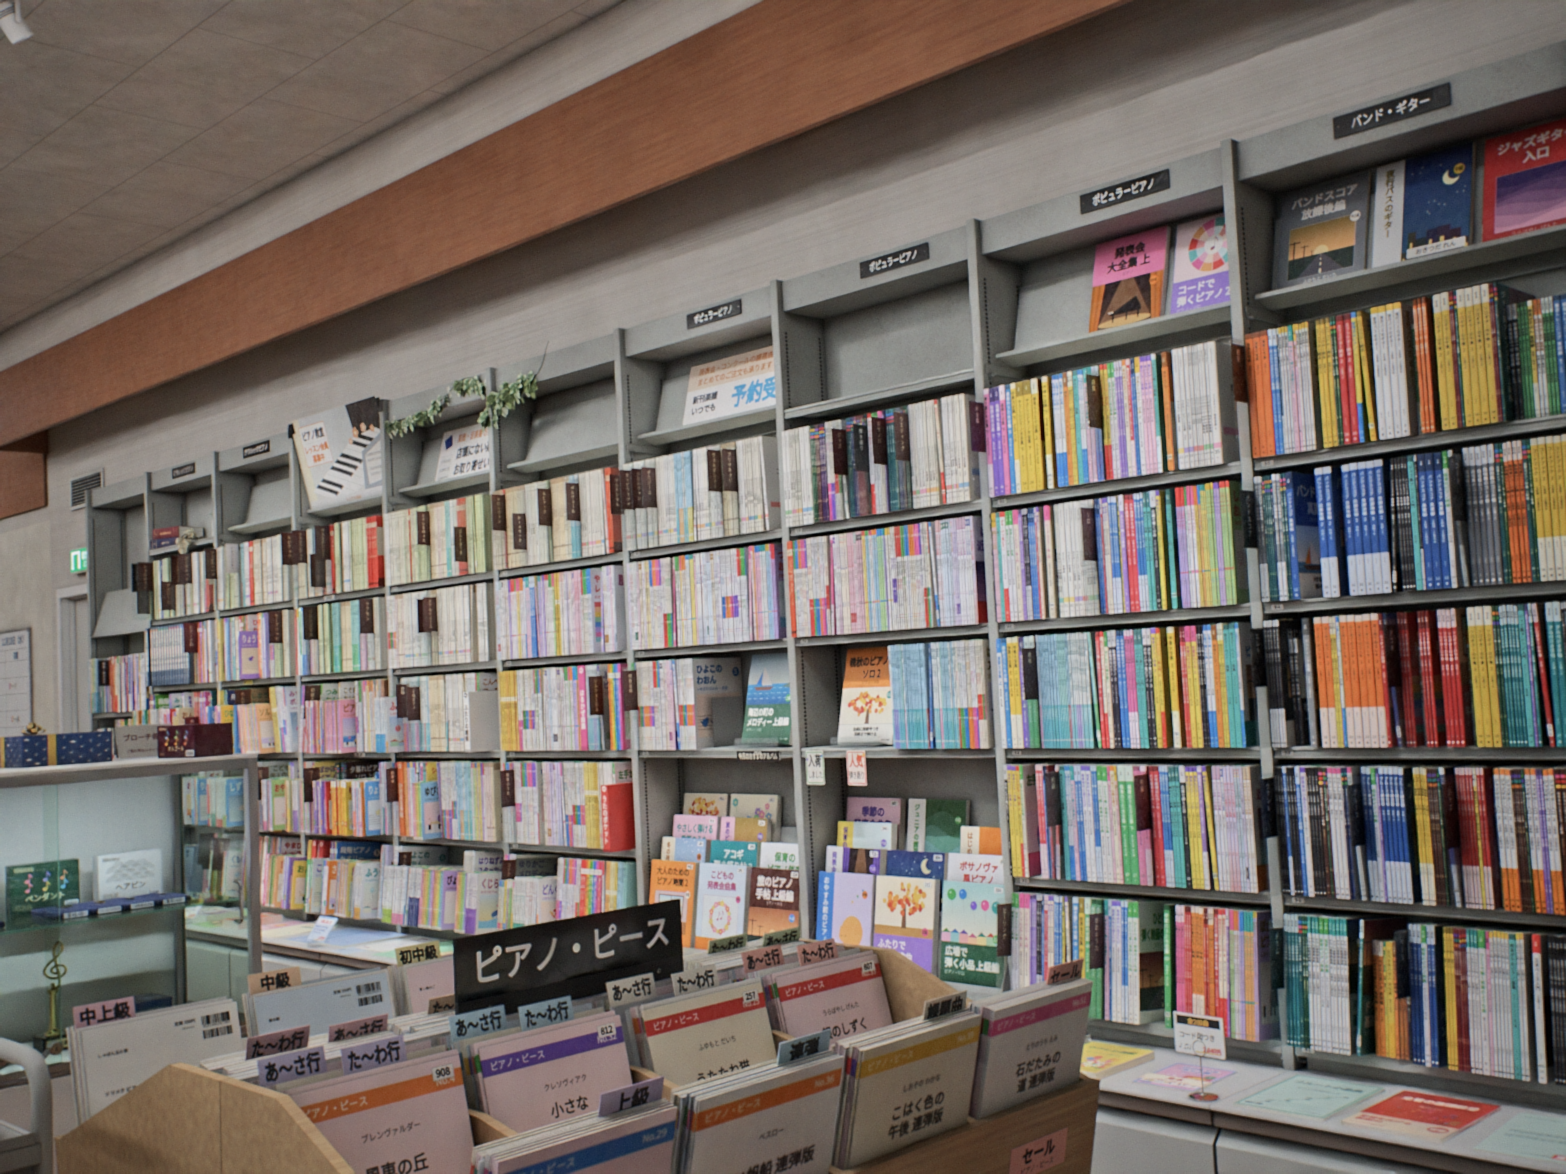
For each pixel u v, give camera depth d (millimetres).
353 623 6821
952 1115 2020
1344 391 3640
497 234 5883
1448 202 3649
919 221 4887
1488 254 3525
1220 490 3864
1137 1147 3623
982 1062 2063
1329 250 3848
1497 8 3657
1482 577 3416
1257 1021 3754
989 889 4418
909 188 4917
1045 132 4552
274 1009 2423
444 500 6689
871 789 4979
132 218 7473
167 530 8271
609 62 5422
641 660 5515
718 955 2537
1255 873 3792
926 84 4872
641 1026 2164
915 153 4901
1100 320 4287
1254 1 4089
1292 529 3729
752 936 5046
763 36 4872
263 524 7615
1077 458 4165
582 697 5658
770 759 5005
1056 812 4173
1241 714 3819
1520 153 3567
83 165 6726
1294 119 4007
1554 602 3312
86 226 7565
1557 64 3359
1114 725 4075
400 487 6718
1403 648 3539
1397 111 3596
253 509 7869
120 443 9208
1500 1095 3432
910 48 4446
